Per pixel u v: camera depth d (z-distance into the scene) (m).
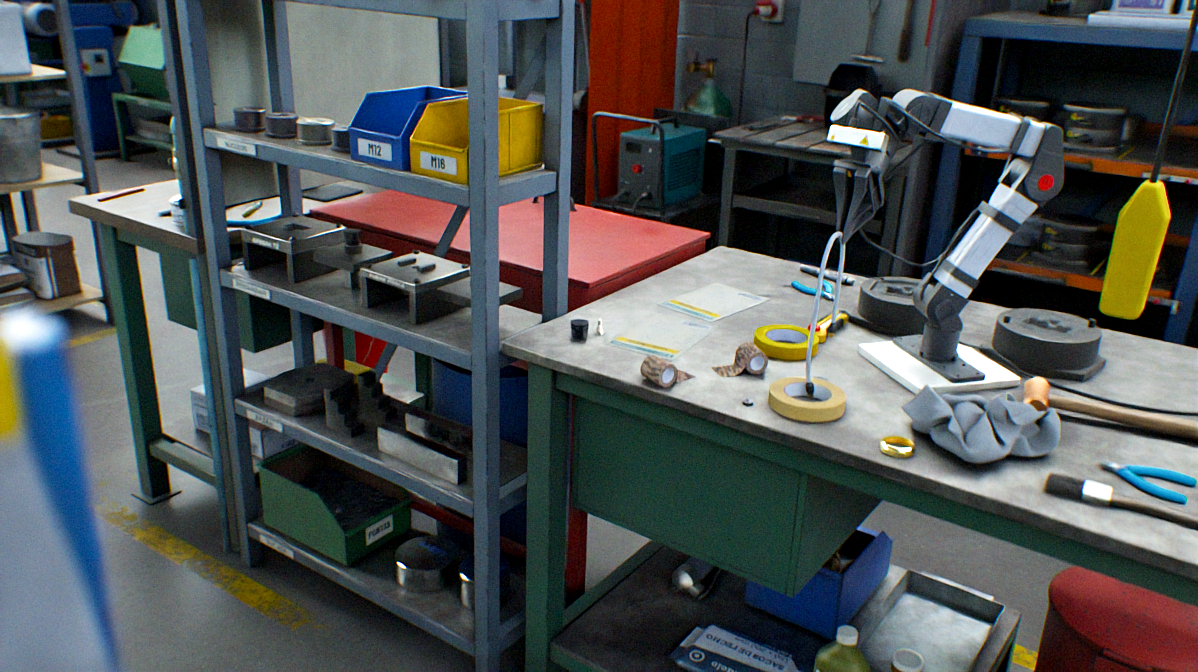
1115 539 1.379
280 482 2.565
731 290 2.271
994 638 2.252
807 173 4.791
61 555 0.298
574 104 4.968
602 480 2.026
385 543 2.618
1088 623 1.959
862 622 2.285
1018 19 3.499
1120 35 3.266
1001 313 1.982
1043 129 1.702
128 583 2.666
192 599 2.610
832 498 1.879
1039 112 3.580
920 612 2.324
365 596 2.464
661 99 4.951
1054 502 1.458
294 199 2.553
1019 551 2.939
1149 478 1.534
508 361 2.046
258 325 2.758
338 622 2.540
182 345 4.138
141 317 2.856
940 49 3.539
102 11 7.123
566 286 2.137
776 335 1.999
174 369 3.918
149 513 2.976
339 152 2.110
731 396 1.753
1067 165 3.408
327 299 2.253
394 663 2.406
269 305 2.771
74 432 0.313
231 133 2.256
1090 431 1.674
